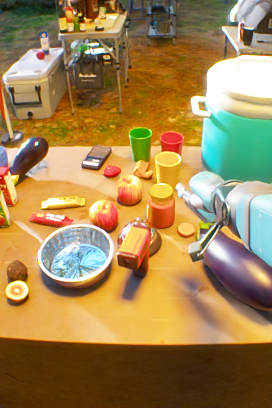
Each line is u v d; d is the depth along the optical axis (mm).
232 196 409
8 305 734
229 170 963
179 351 718
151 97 3625
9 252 854
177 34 5723
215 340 669
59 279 720
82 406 999
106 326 698
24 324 698
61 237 839
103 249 847
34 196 1024
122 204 991
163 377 817
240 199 380
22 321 704
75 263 822
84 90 3806
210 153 989
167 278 791
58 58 3358
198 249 467
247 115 843
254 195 345
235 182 495
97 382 852
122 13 3901
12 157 1194
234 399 934
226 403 957
